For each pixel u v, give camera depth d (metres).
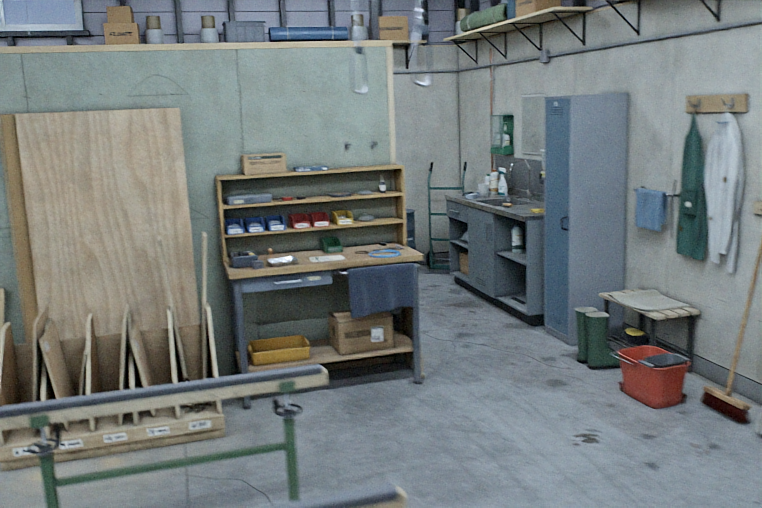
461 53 7.950
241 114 4.614
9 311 4.440
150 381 4.226
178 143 4.444
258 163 4.541
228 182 4.664
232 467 3.737
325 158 4.810
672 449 3.730
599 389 4.545
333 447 3.912
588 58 5.594
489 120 7.418
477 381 4.761
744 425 3.966
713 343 4.552
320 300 4.970
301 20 7.623
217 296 4.771
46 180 4.265
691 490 3.335
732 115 4.223
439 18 8.023
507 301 6.215
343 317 4.667
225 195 4.673
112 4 7.107
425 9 7.873
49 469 2.636
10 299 4.430
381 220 4.869
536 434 3.964
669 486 3.377
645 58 4.936
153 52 4.409
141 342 4.294
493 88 7.258
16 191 4.252
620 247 5.346
